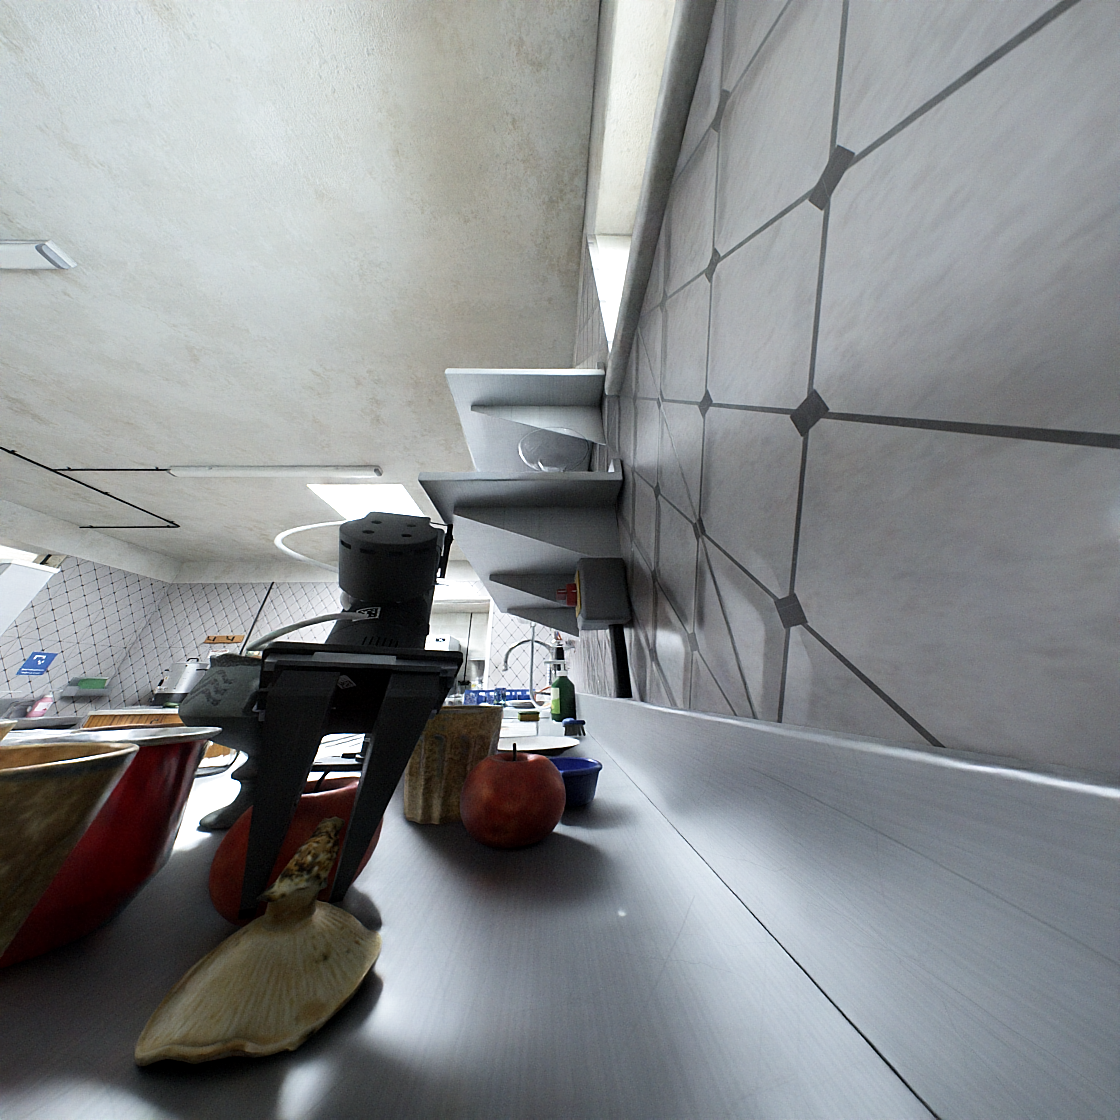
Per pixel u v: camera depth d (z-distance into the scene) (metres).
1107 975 0.058
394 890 0.184
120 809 0.164
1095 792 0.059
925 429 0.100
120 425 1.795
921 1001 0.087
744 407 0.190
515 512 0.532
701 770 0.211
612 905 0.168
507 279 1.184
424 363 1.483
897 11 0.106
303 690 0.167
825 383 0.135
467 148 0.896
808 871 0.125
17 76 0.781
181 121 0.846
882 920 0.097
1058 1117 0.064
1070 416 0.072
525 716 1.141
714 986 0.122
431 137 0.877
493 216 1.025
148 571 3.339
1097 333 0.069
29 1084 0.095
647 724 0.325
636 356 0.411
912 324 0.103
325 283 1.186
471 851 0.227
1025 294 0.079
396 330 1.345
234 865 0.157
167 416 1.743
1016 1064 0.069
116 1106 0.089
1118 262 0.066
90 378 1.527
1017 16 0.080
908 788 0.090
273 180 0.946
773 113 0.163
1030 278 0.078
